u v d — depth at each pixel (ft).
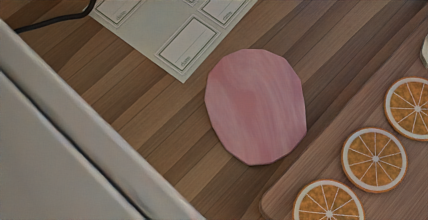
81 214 0.825
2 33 0.959
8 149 0.863
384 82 1.984
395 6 2.193
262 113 1.944
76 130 0.889
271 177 1.862
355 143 1.861
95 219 0.823
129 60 2.026
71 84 1.972
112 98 1.957
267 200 1.775
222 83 1.987
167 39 2.070
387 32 2.138
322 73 2.045
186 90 1.985
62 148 0.868
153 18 2.107
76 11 2.105
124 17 2.100
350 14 2.165
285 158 1.893
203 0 2.154
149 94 1.971
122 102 1.952
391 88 1.959
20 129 0.878
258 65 2.026
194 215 0.843
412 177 1.834
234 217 1.797
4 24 0.975
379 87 1.974
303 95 2.001
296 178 1.811
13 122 0.883
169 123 1.927
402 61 2.026
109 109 1.938
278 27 2.122
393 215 1.775
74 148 0.877
